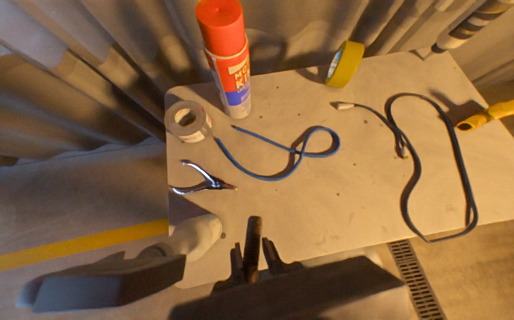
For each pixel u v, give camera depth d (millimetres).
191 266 349
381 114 459
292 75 507
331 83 452
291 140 440
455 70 516
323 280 89
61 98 691
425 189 405
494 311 948
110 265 138
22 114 747
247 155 426
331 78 434
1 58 535
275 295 81
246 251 198
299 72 511
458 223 383
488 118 425
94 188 1114
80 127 845
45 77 620
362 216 384
